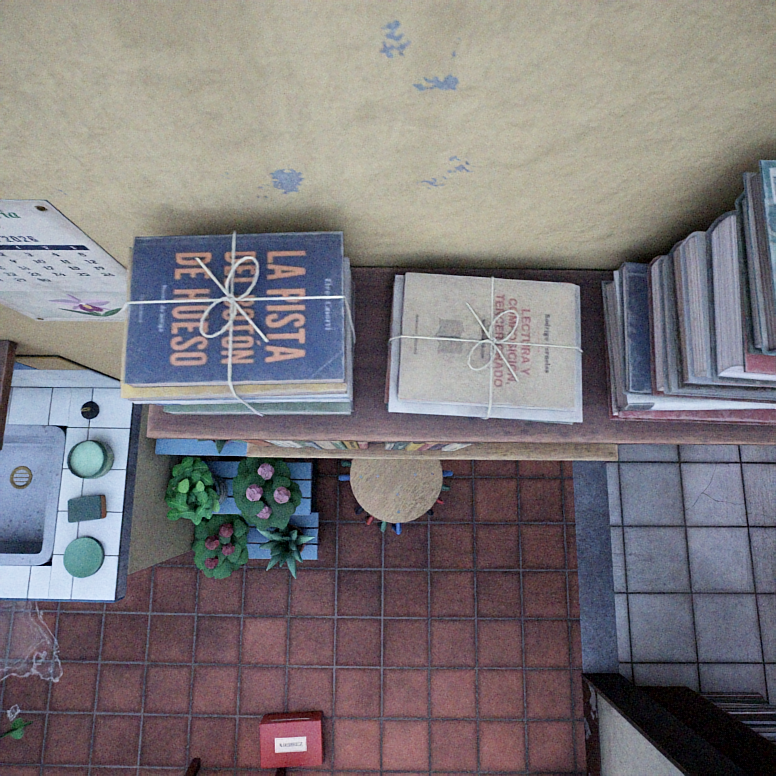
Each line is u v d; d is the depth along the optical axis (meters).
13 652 2.105
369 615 2.136
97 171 0.413
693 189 0.429
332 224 0.499
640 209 0.462
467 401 0.523
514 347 0.533
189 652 2.107
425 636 2.121
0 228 0.506
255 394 0.446
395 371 0.543
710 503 2.221
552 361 0.530
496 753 2.039
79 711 2.064
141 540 1.438
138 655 2.104
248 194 0.447
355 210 0.473
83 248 0.550
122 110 0.343
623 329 0.517
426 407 0.536
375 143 0.377
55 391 1.384
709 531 2.199
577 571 2.169
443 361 0.530
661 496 2.227
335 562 2.175
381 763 2.032
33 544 1.428
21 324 0.836
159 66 0.306
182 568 2.168
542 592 2.153
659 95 0.324
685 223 0.486
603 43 0.286
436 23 0.275
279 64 0.304
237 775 2.023
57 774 2.021
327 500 2.222
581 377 0.542
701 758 1.444
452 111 0.342
